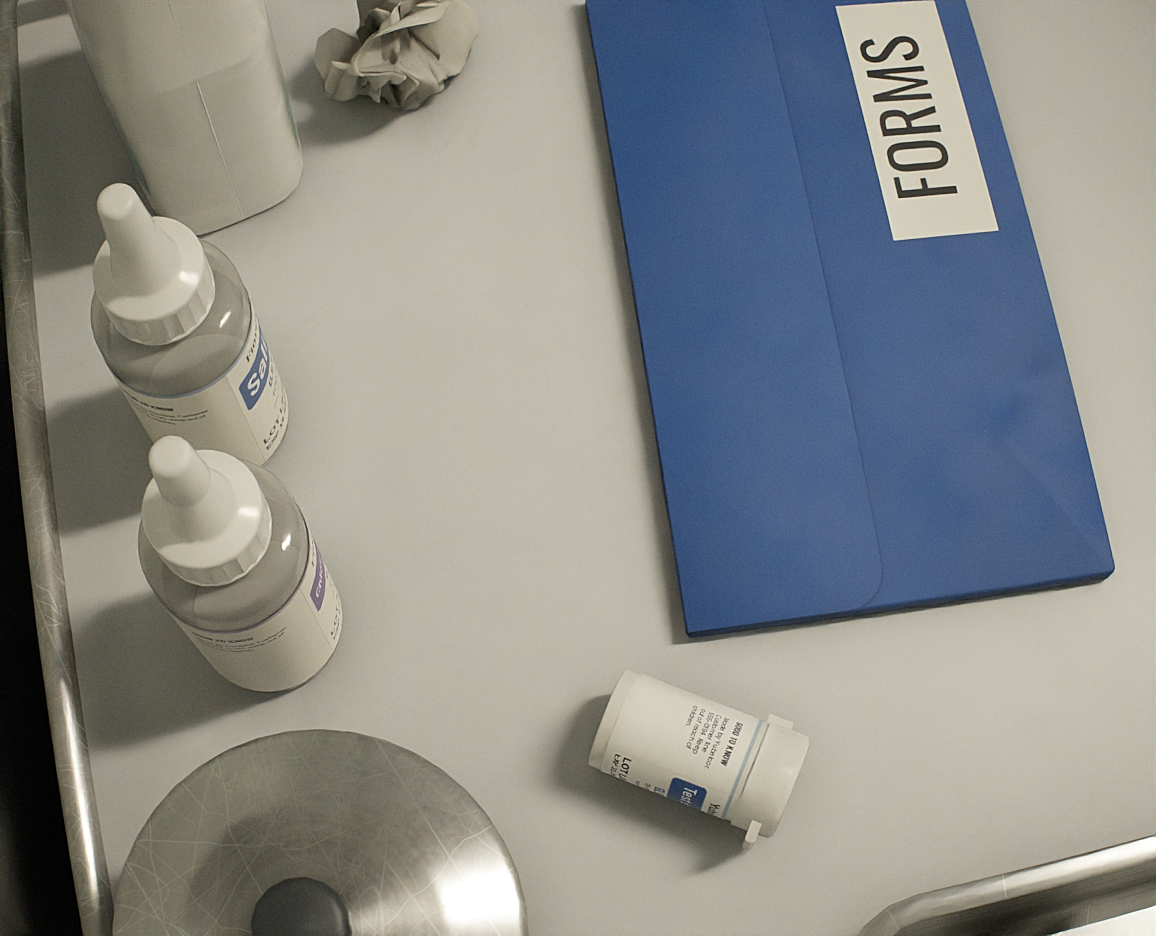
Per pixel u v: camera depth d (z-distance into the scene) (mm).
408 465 500
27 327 479
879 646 481
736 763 439
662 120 532
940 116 534
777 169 526
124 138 478
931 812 464
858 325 508
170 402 434
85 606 484
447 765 469
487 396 508
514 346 513
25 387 471
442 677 478
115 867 458
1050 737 471
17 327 477
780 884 457
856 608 477
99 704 474
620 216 526
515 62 549
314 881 347
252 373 449
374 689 476
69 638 449
